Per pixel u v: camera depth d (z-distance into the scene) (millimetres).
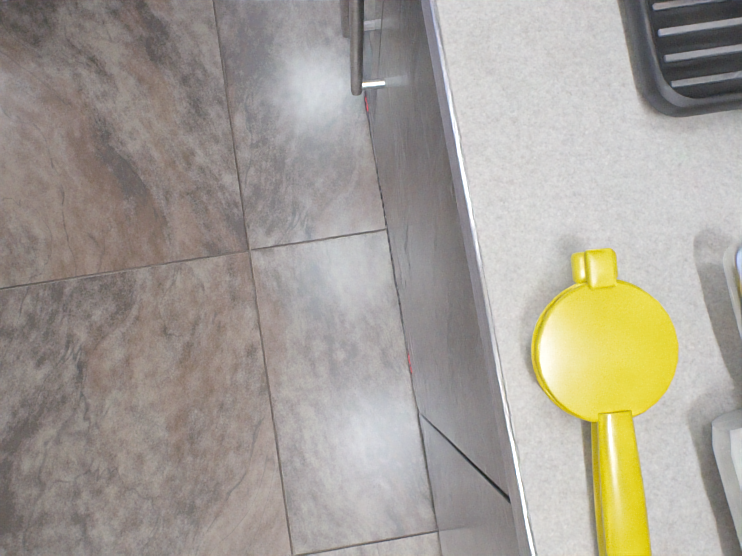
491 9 401
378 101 1068
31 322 1357
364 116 1426
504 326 379
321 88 1430
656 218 388
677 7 378
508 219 386
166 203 1393
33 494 1319
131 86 1420
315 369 1361
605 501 341
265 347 1364
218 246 1385
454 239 567
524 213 387
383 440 1348
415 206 802
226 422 1344
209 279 1377
